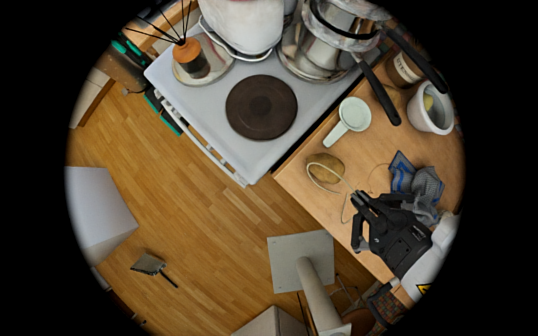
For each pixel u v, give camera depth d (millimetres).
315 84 466
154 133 1363
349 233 448
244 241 1339
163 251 1336
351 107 453
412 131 456
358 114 452
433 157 454
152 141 1362
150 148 1360
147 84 1333
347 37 312
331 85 466
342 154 454
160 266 1327
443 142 455
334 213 450
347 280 1327
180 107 458
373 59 463
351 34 304
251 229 1342
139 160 1358
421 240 159
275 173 453
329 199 451
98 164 1358
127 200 1348
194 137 624
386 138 455
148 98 1368
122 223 1172
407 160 450
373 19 243
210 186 1351
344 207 450
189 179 1353
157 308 1319
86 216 881
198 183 1352
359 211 278
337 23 290
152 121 1366
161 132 1363
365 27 275
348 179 452
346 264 1331
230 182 1352
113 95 1376
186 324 1315
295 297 1324
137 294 1322
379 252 208
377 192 451
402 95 459
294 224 1342
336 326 571
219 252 1337
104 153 1360
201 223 1343
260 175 454
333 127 456
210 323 1316
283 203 1347
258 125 452
